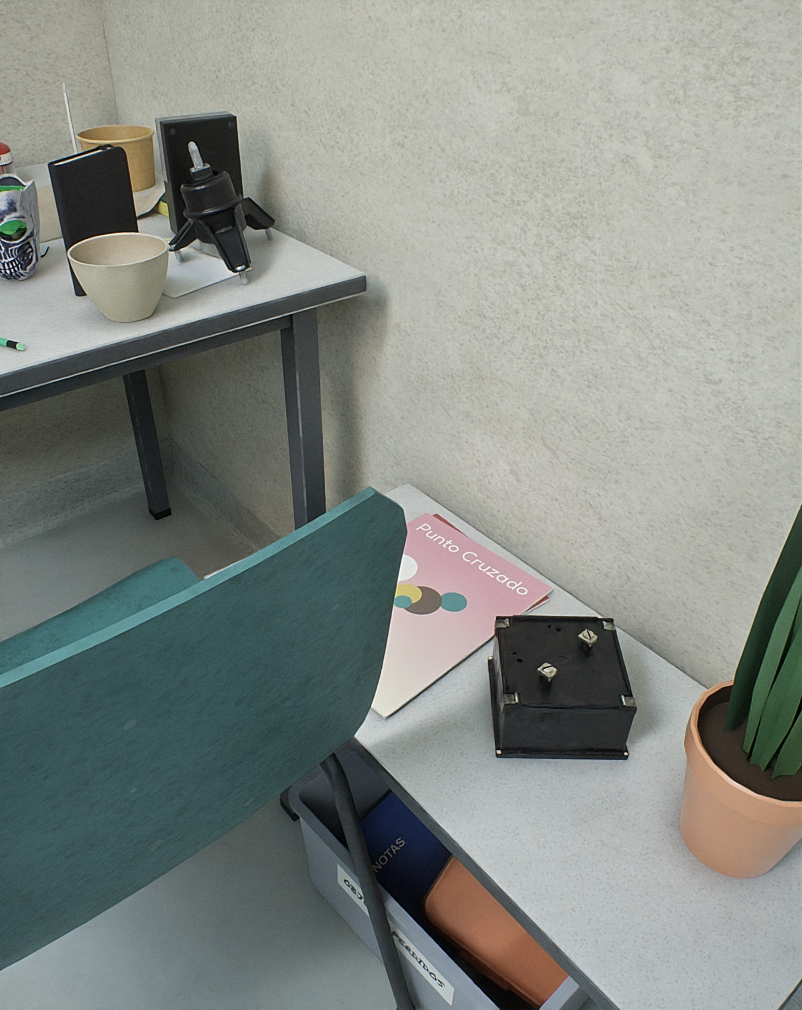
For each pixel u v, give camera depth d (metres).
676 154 0.683
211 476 1.771
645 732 0.800
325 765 0.806
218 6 1.118
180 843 0.600
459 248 0.927
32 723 0.406
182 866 1.150
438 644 0.882
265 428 1.485
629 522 0.878
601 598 0.956
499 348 0.936
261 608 0.480
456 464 1.080
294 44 1.021
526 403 0.935
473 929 0.975
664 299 0.744
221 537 1.757
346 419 1.254
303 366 1.052
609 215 0.757
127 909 1.097
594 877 0.677
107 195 0.901
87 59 1.418
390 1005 1.005
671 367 0.765
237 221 0.951
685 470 0.796
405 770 0.761
